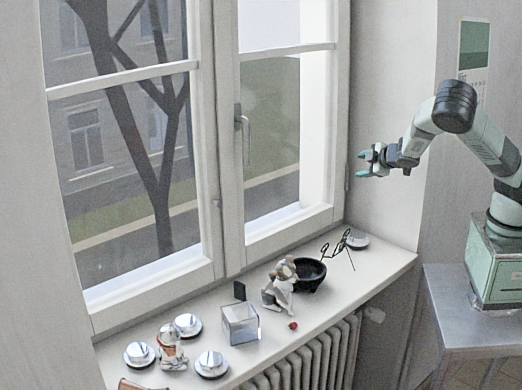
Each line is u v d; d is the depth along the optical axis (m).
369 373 1.922
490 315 1.262
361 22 1.474
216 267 1.385
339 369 1.607
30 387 0.731
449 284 1.434
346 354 1.628
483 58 1.560
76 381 0.800
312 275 1.444
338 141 1.595
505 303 1.202
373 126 1.572
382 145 1.438
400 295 1.684
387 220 1.640
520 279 1.158
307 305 1.346
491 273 1.165
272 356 1.163
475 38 1.476
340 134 1.592
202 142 1.238
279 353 1.178
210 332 1.244
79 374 0.801
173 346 1.085
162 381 1.072
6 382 0.694
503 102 1.816
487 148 1.061
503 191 1.213
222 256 1.389
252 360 1.145
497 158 1.081
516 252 1.138
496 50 1.637
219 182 1.300
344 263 1.541
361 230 1.739
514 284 1.166
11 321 0.680
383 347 1.819
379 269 1.501
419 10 1.302
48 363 0.748
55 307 0.734
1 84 0.576
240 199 1.371
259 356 1.158
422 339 1.923
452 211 1.707
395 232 1.627
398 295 1.691
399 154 1.329
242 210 1.389
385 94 1.496
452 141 1.539
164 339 1.066
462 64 1.448
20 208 0.649
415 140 1.199
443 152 1.510
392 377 1.832
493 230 1.245
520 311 1.270
